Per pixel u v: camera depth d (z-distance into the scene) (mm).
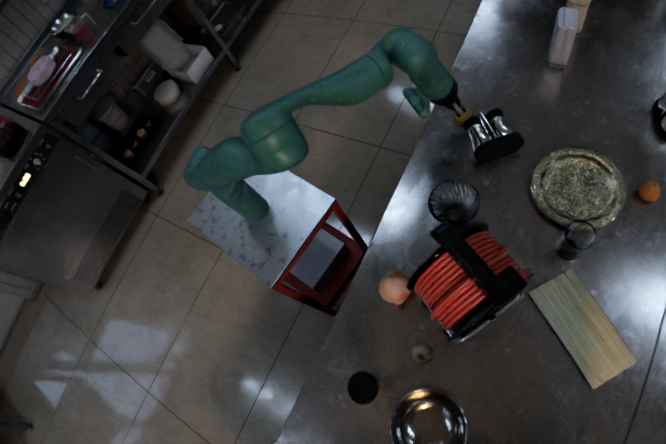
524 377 758
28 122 1653
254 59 2634
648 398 669
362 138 2117
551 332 773
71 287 2044
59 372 2169
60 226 1863
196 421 1804
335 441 821
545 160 894
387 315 889
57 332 2287
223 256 2106
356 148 2105
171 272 2173
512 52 1049
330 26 2531
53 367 2198
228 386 1824
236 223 1218
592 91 935
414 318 869
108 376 2049
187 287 2103
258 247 1161
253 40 2719
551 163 892
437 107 1055
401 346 855
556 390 731
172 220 2314
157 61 2290
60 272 1940
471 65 1073
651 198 772
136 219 2413
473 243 641
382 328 882
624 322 734
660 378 674
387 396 825
